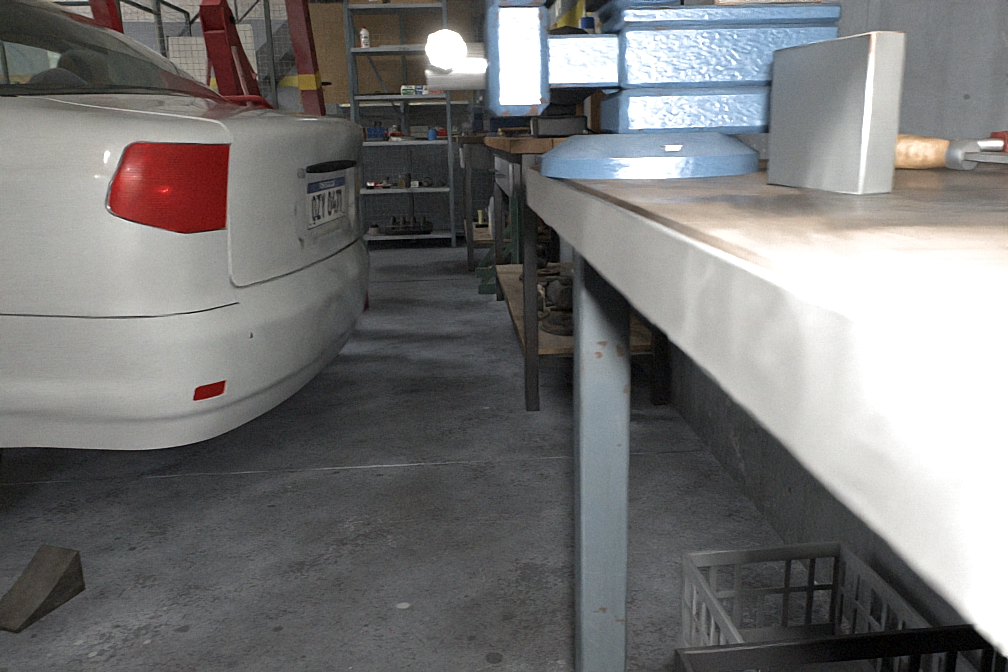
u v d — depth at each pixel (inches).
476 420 108.51
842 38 15.91
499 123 166.99
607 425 32.75
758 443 80.28
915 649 34.44
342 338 105.50
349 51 254.66
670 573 70.08
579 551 34.51
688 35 23.16
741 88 23.78
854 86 15.64
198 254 71.92
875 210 12.93
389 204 287.05
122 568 73.22
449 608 65.76
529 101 23.13
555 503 83.78
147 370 70.81
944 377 5.12
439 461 95.27
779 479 75.29
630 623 63.15
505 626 63.18
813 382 7.02
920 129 50.49
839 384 6.54
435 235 269.84
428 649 60.61
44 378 70.82
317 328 90.64
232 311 75.33
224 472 93.71
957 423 5.00
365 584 69.59
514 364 134.12
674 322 11.45
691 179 21.70
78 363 70.31
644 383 122.39
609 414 32.65
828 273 7.61
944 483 5.16
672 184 19.98
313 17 270.24
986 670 35.28
